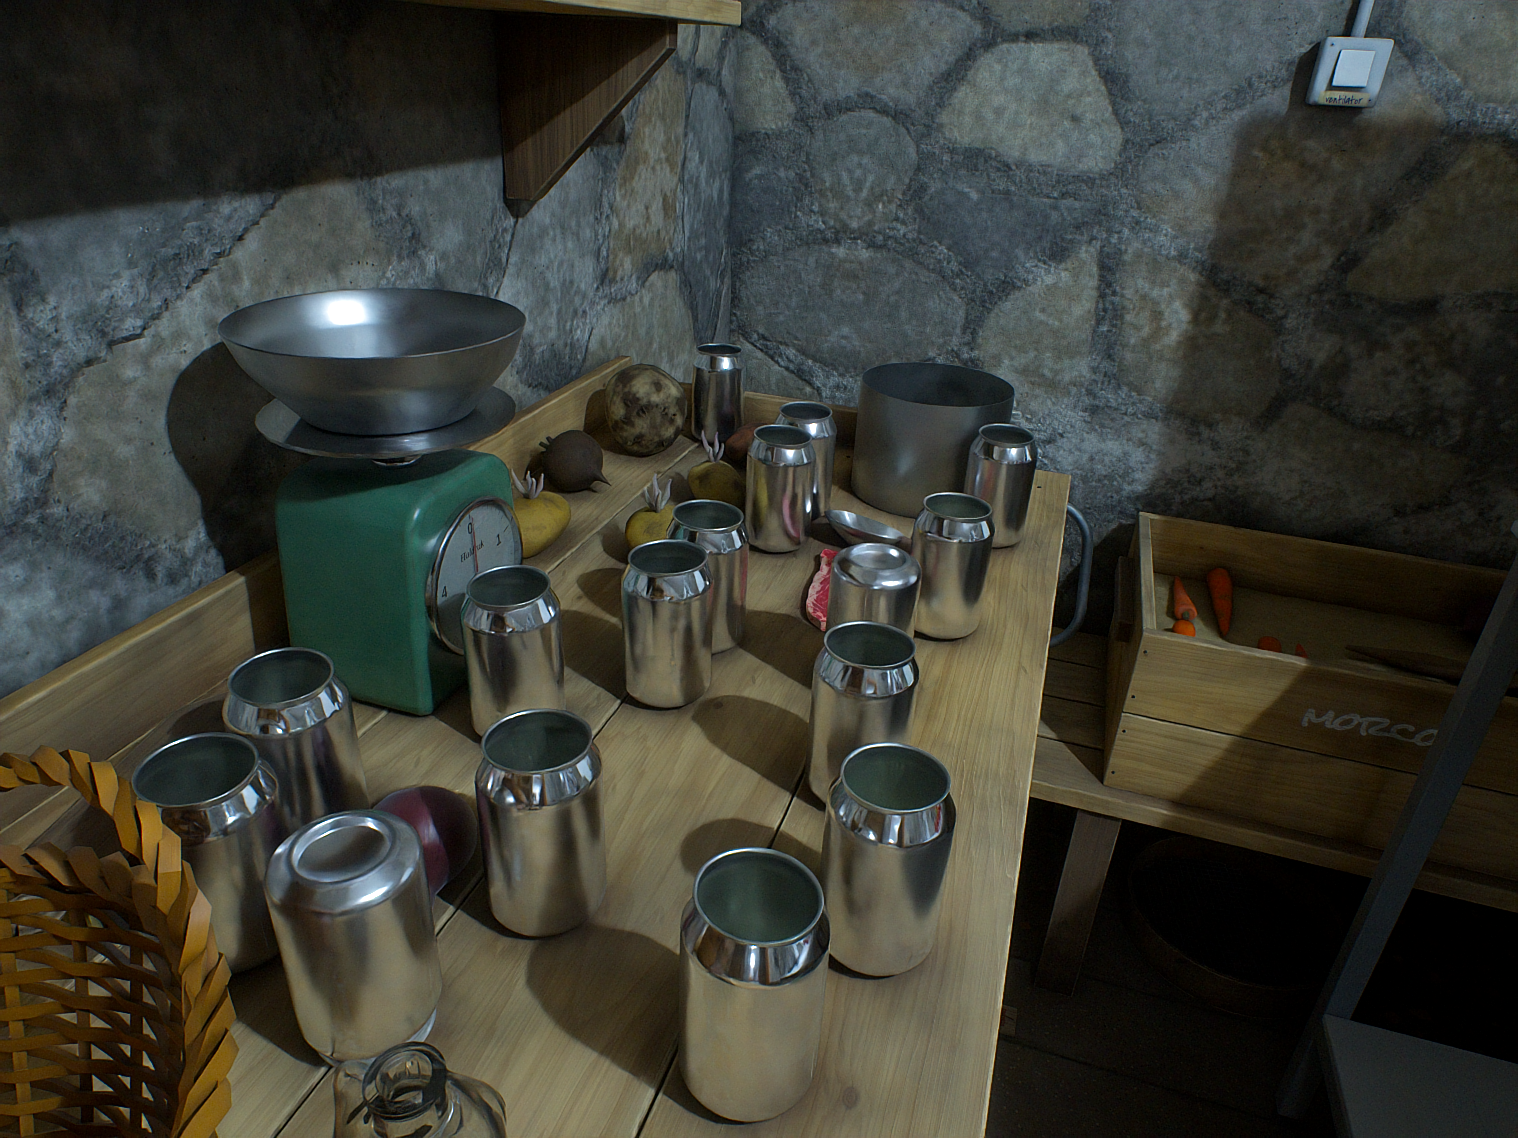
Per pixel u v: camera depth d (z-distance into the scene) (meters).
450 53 0.896
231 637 0.737
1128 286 1.525
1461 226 1.361
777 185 1.625
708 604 0.706
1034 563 0.982
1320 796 1.292
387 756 0.672
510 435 1.062
